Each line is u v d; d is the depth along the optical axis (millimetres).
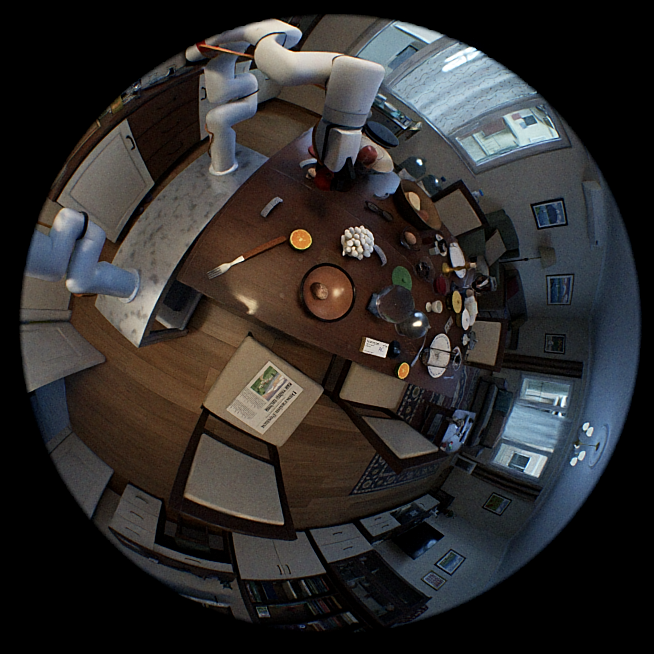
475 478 2097
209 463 368
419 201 603
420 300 662
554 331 1840
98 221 276
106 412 518
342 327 517
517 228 1331
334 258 501
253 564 454
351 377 867
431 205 623
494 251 1592
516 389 2359
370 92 100
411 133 941
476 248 1534
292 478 1217
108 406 543
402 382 1020
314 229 473
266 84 547
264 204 409
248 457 525
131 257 349
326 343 497
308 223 465
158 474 678
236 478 389
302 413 761
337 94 109
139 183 446
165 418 811
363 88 92
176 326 776
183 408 887
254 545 726
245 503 314
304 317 470
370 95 107
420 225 612
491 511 1173
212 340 996
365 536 1216
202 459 361
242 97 186
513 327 2645
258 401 675
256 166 526
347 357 526
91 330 502
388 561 824
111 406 562
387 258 585
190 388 921
